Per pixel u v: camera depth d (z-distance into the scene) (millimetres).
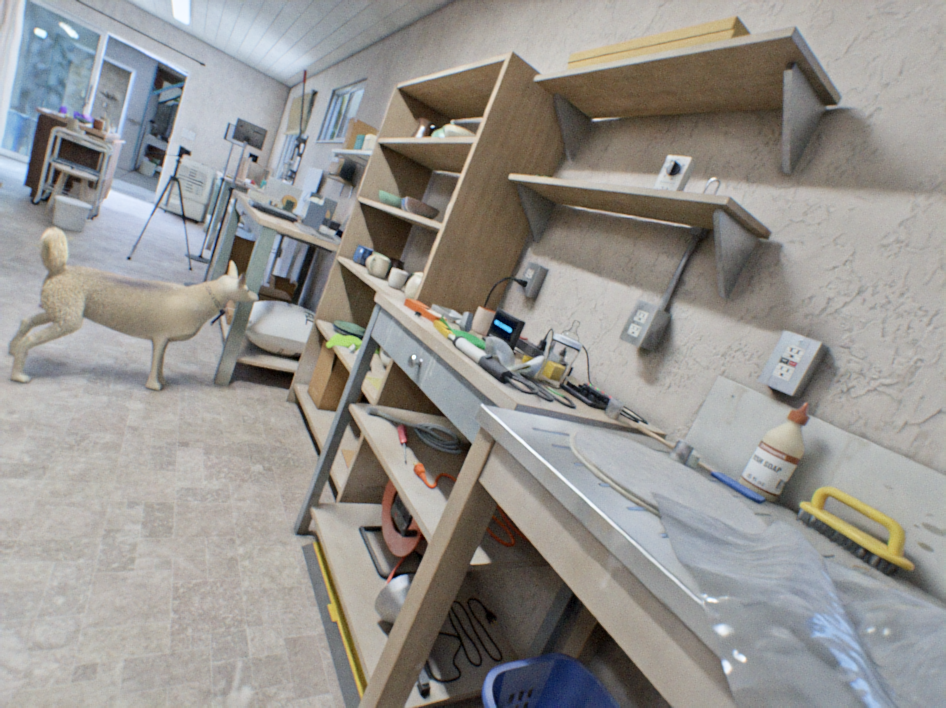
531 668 975
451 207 1564
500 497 702
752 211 1119
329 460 1596
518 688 966
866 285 909
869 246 919
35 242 3470
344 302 2554
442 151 1905
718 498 740
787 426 894
